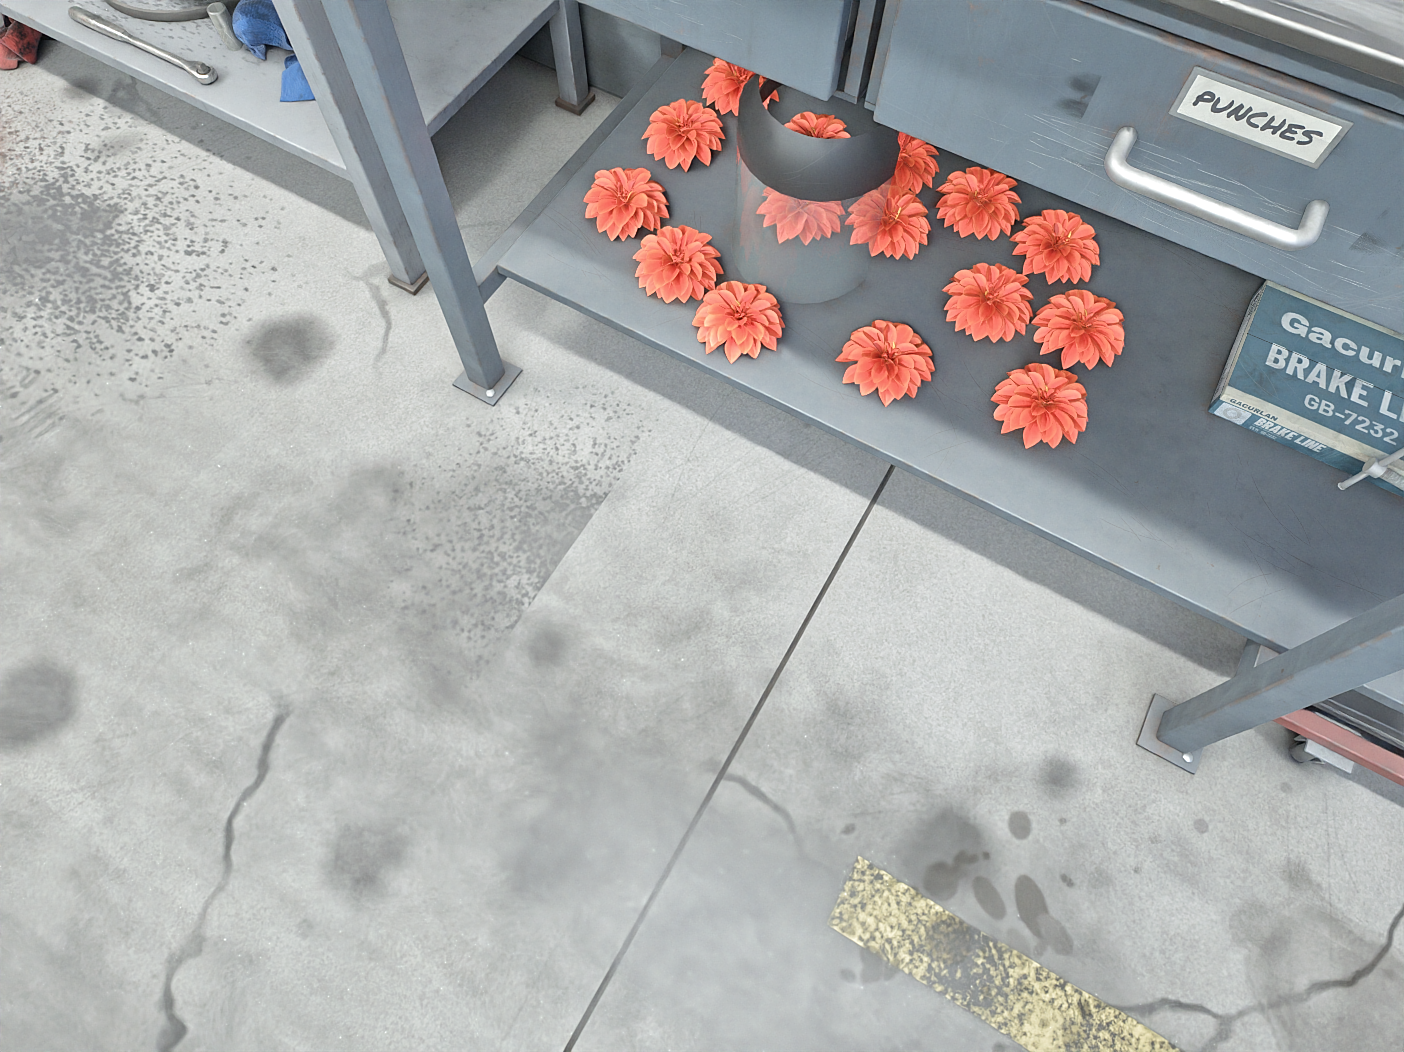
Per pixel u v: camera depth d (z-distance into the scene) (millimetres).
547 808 1141
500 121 1669
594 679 1214
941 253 1261
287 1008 1041
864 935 1082
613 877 1107
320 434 1373
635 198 1255
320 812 1135
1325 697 913
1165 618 1265
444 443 1369
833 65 632
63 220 1547
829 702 1206
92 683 1201
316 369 1424
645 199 1241
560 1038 1032
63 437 1364
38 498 1319
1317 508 1095
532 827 1131
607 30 1581
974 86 589
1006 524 1325
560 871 1109
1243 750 1186
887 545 1307
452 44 1425
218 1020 1034
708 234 1269
